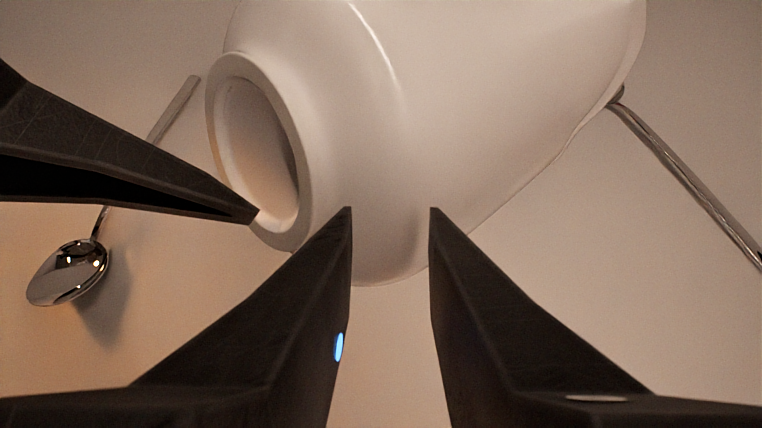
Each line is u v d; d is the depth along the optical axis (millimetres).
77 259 396
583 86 168
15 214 418
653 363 350
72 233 409
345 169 135
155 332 370
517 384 74
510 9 155
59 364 362
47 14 524
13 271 395
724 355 351
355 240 144
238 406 63
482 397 85
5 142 128
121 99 470
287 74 135
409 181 131
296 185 145
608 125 441
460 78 134
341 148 133
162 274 390
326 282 98
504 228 399
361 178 134
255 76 137
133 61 491
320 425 103
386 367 354
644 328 361
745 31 485
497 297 92
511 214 405
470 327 89
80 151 136
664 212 402
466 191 140
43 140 132
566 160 426
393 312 372
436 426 336
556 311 368
